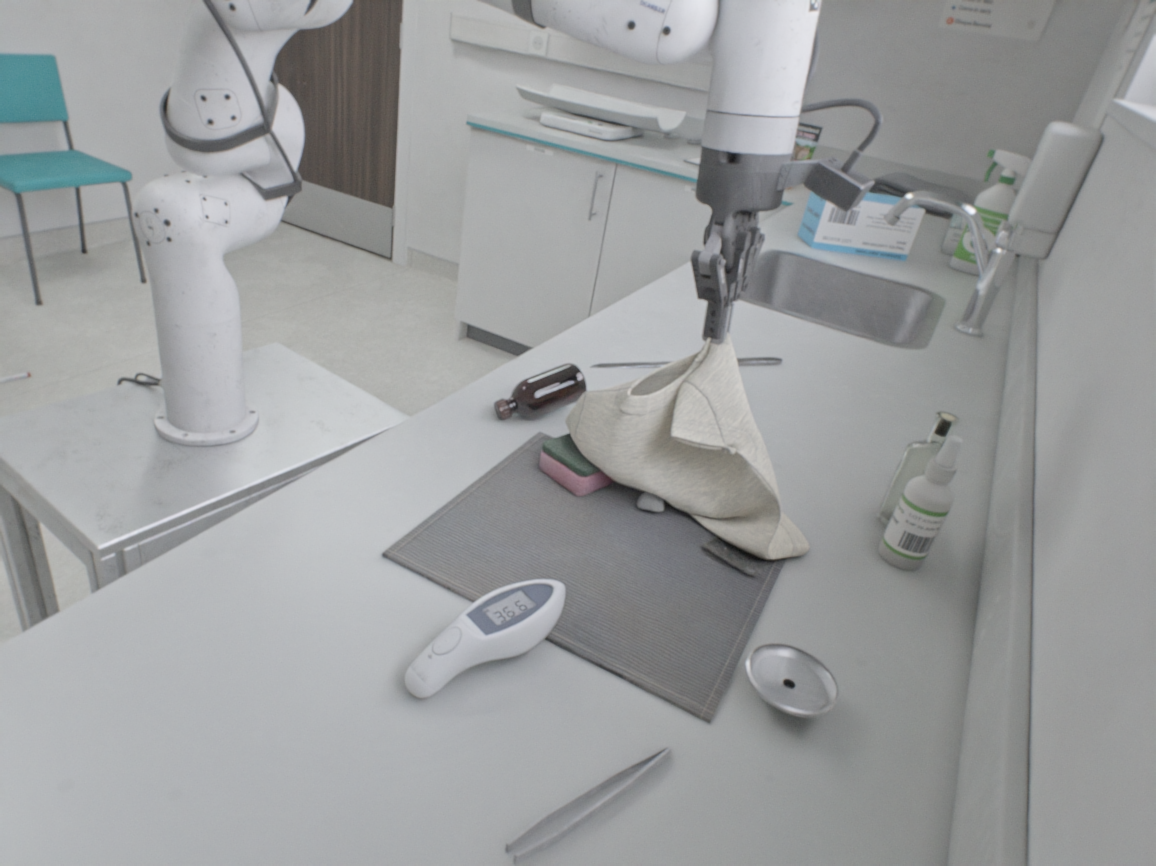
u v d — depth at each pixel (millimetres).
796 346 1238
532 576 662
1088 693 423
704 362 730
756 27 588
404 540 680
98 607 570
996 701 526
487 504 743
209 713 507
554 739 527
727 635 633
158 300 892
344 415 1079
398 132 3697
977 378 1229
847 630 666
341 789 474
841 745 557
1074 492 619
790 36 589
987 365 1287
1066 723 436
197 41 735
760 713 572
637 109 2914
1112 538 488
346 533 683
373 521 703
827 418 1024
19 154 3081
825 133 2788
